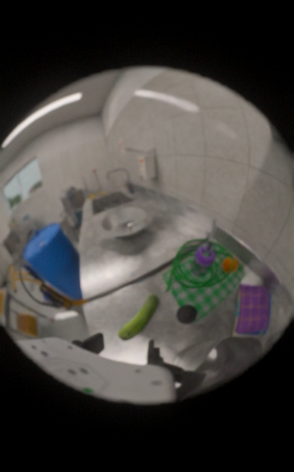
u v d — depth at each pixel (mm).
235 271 295
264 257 215
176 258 378
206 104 112
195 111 182
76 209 1650
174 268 346
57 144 1072
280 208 115
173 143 419
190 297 271
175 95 153
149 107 332
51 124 531
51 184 1533
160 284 325
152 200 885
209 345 71
